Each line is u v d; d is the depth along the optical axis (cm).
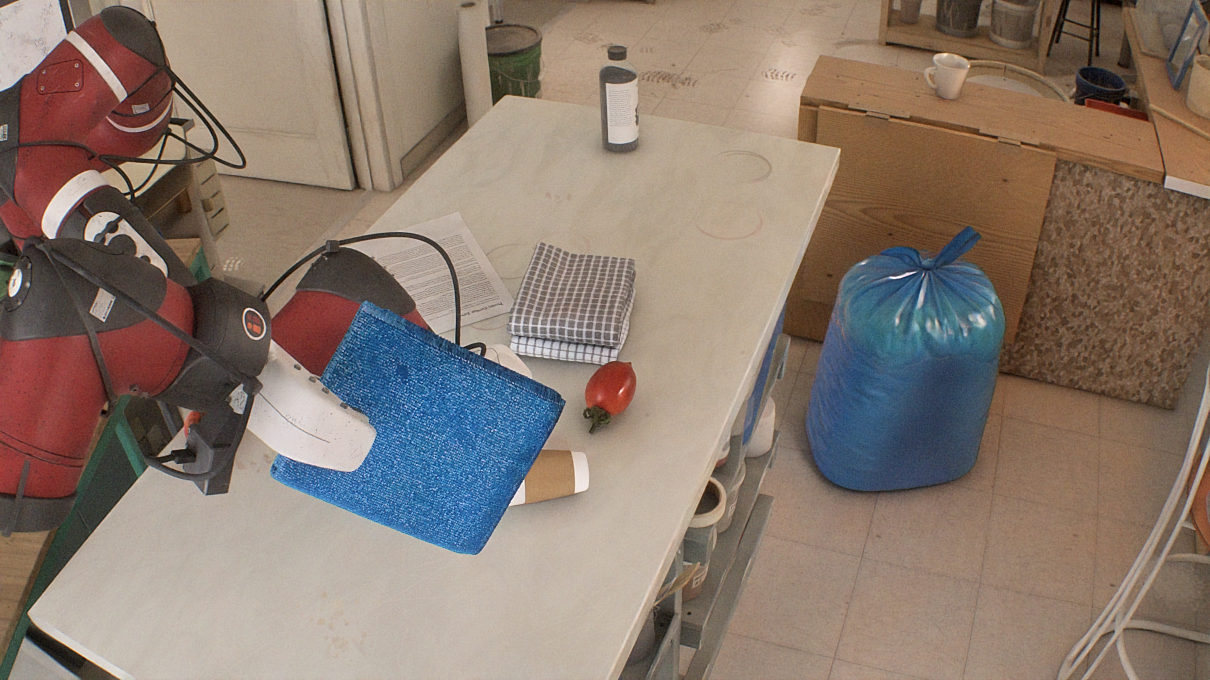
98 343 57.4
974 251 254.0
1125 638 209.3
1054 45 471.4
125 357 59.9
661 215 158.4
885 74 262.4
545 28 488.2
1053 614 217.5
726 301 141.1
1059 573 226.6
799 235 153.0
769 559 237.5
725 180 165.9
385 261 152.0
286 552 109.4
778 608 226.3
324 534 111.4
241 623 101.7
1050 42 454.8
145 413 261.2
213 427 72.6
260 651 98.9
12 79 125.5
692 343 134.6
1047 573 227.0
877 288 228.3
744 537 219.0
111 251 60.0
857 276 234.6
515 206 162.2
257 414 69.8
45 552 113.6
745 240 152.4
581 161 172.4
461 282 146.9
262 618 102.3
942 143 239.8
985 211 246.0
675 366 131.2
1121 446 257.3
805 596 228.4
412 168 383.1
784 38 471.1
